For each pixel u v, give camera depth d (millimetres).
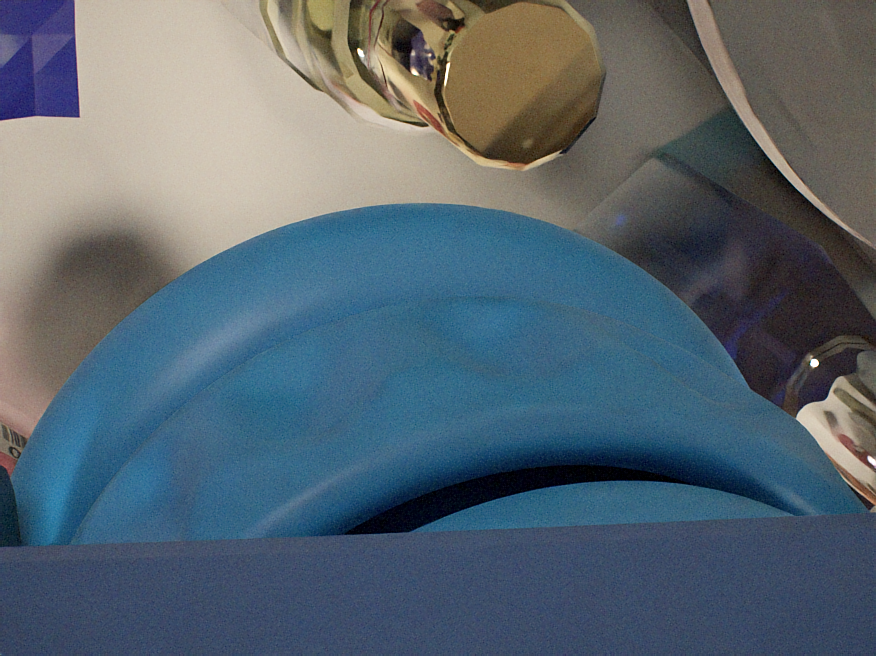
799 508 111
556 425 106
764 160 389
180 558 69
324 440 106
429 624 62
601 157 379
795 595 63
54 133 348
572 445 106
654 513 99
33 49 252
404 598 64
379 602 64
